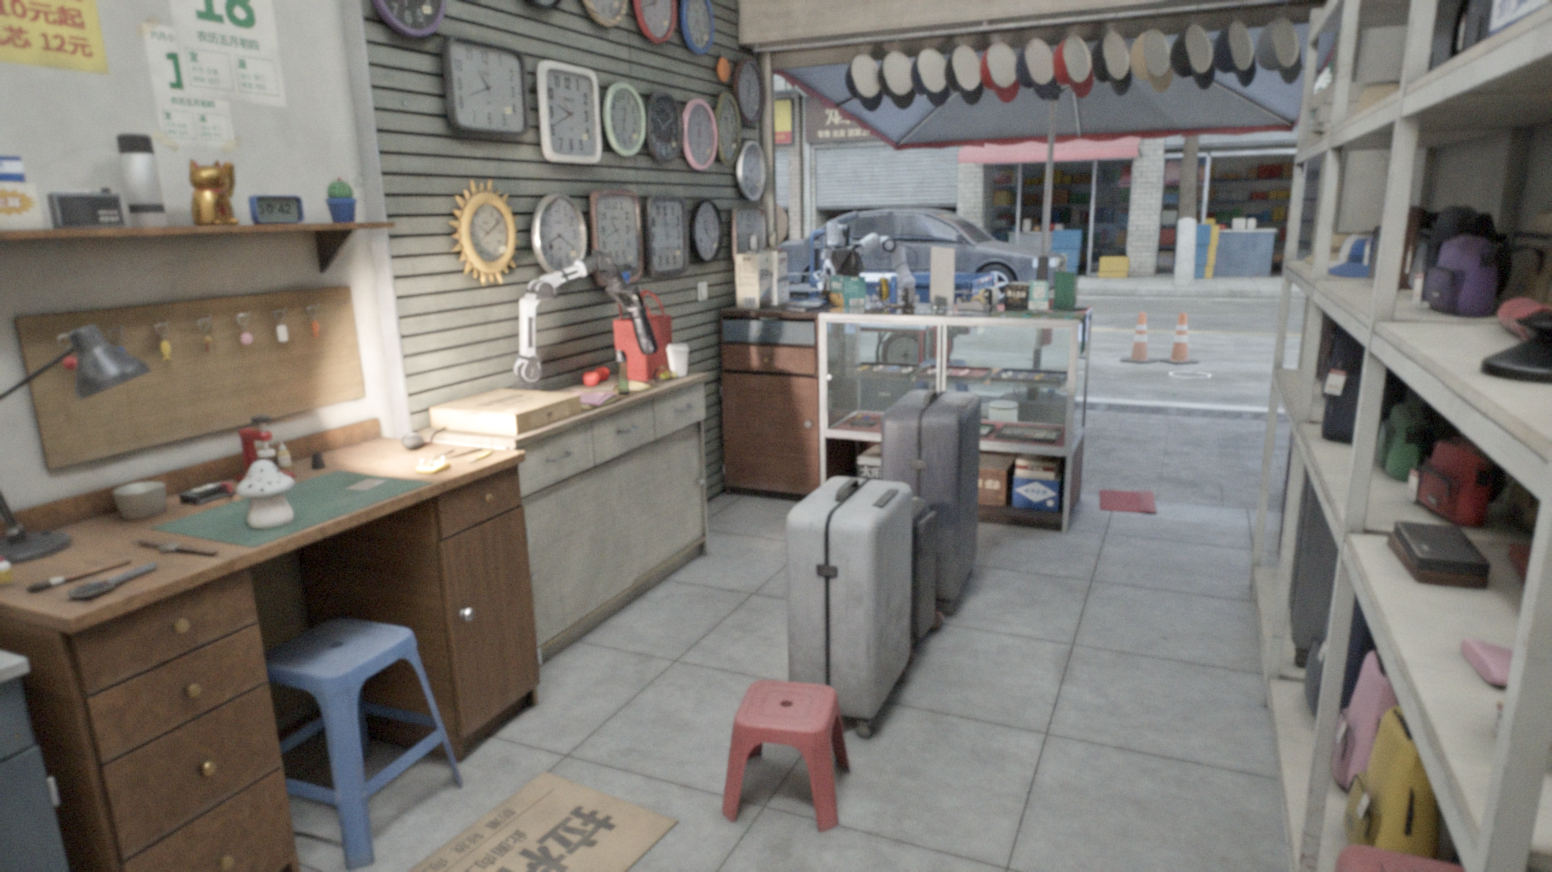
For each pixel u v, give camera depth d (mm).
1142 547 4035
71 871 1770
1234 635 3197
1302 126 3164
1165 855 2124
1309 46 3105
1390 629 1298
